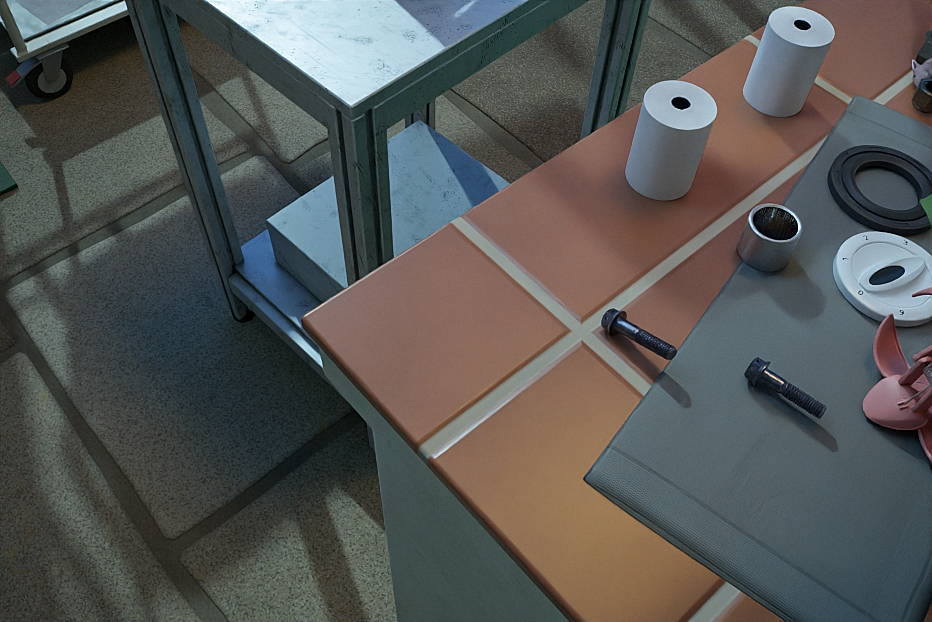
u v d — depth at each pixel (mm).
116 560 1199
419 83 765
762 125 544
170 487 1268
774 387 415
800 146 533
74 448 1299
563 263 470
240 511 1252
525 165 1693
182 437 1318
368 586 1192
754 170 519
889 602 362
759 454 403
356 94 719
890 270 463
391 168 1328
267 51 761
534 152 1718
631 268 470
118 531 1224
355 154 756
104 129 1720
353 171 778
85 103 1765
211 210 1211
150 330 1433
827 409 418
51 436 1310
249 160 1679
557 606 366
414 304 451
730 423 412
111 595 1169
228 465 1293
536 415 414
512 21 817
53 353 1399
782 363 434
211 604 1172
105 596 1168
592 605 360
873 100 563
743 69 577
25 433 1311
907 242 477
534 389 422
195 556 1207
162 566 1199
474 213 490
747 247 465
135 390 1364
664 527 379
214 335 1432
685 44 1952
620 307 454
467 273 464
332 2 796
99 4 1740
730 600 363
